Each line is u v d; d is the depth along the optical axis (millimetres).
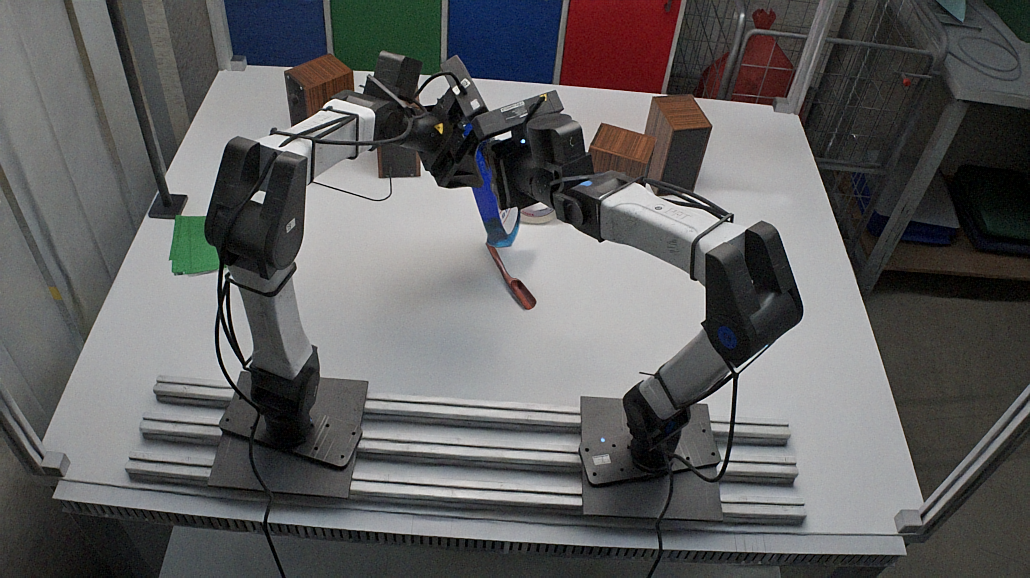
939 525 1117
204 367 1260
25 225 2583
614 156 1417
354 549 1691
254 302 935
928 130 2745
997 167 2851
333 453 1123
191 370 1254
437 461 1170
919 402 2335
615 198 947
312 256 1435
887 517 1157
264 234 849
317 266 1420
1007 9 2186
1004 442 949
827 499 1173
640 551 1121
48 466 1092
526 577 1676
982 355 2476
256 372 1036
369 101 1029
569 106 1790
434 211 1533
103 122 2973
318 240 1463
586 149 1690
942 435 2259
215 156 1603
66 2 3582
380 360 1294
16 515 1274
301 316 1343
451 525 1116
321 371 1271
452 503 1123
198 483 1117
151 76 1906
